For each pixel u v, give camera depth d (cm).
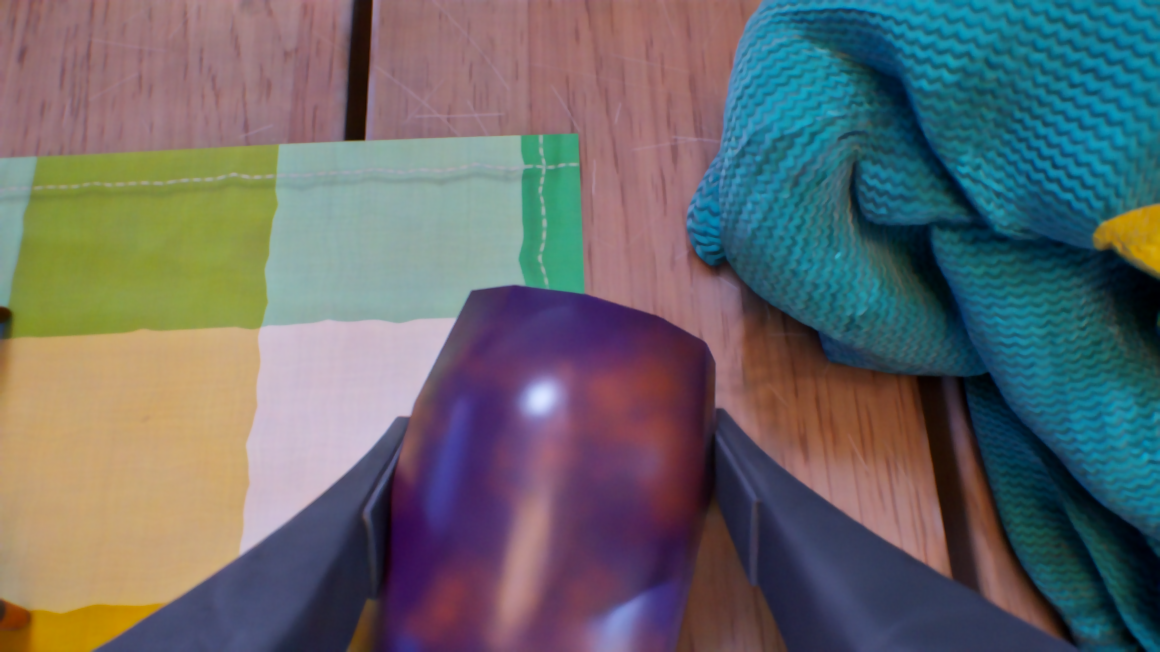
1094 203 10.3
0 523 16.5
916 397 17.3
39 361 17.6
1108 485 12.5
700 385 12.9
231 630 8.3
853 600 8.7
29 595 16.0
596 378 11.9
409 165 19.1
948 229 12.7
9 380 17.4
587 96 19.7
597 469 11.5
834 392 17.3
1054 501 15.7
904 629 8.1
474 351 12.5
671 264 18.3
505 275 18.1
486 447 11.6
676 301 18.0
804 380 17.4
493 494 11.3
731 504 12.9
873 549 9.8
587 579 11.2
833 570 9.3
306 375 17.4
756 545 11.6
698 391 12.9
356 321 17.8
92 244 18.5
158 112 19.7
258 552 9.9
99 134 19.5
